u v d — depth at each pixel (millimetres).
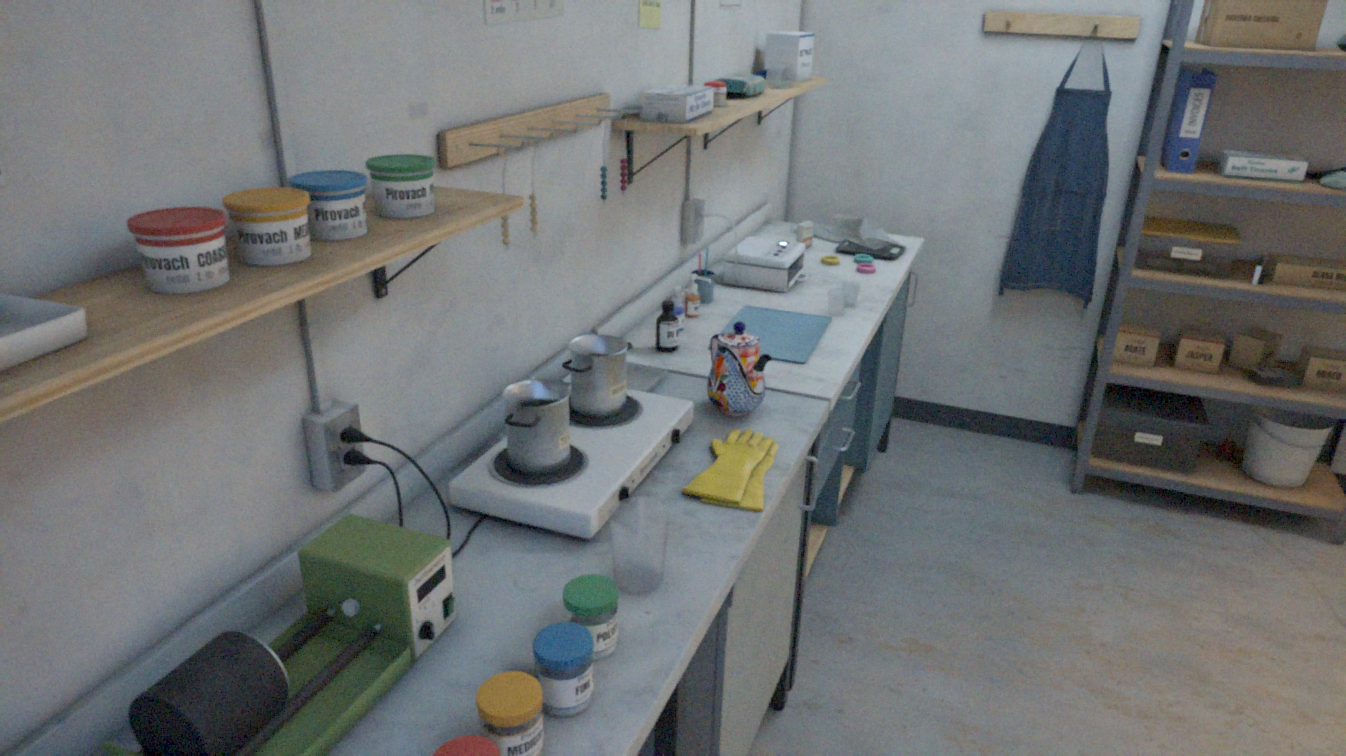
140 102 1071
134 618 1185
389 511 1623
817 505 2929
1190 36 3224
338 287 1436
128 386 1120
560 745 1170
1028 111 3495
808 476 2212
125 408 1121
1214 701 2554
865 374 3155
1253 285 3125
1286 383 3249
